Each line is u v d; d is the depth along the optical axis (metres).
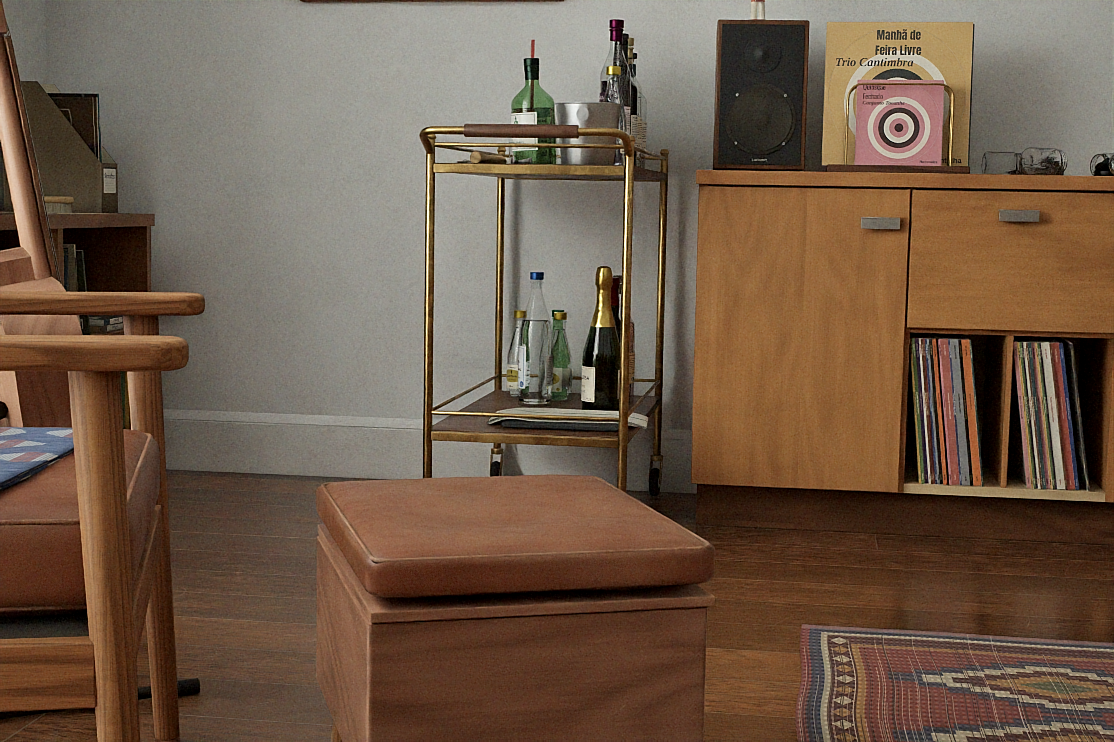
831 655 2.553
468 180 4.018
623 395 3.195
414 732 1.635
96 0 4.119
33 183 2.239
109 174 3.910
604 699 1.685
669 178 3.941
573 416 3.222
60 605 1.475
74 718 2.192
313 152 4.072
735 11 3.876
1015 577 3.142
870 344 3.438
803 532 3.539
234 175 4.110
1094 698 2.353
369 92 4.034
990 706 2.306
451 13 3.982
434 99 4.010
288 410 4.151
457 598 1.669
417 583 1.609
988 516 3.510
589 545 1.669
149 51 4.111
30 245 2.251
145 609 1.729
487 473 4.071
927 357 3.454
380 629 1.615
